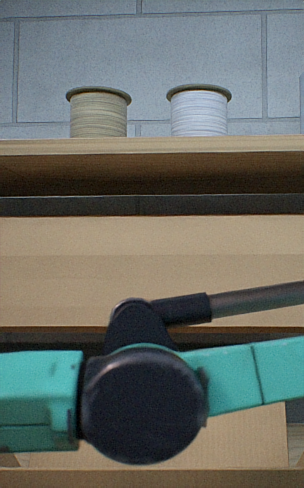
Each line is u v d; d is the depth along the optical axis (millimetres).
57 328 685
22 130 927
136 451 226
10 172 711
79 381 236
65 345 894
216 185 801
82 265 640
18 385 229
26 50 938
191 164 669
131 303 288
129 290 633
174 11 929
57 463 674
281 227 654
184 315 296
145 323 287
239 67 915
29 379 233
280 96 908
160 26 928
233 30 921
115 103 713
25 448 240
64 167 684
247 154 621
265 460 675
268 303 303
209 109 696
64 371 237
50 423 233
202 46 922
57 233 663
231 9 924
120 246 647
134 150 617
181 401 230
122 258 638
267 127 905
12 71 936
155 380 229
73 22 937
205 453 680
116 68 926
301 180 766
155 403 228
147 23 930
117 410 226
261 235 646
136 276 635
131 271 636
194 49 922
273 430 694
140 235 655
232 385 264
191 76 918
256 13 921
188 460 675
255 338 878
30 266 643
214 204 899
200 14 926
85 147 621
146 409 228
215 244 642
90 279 637
